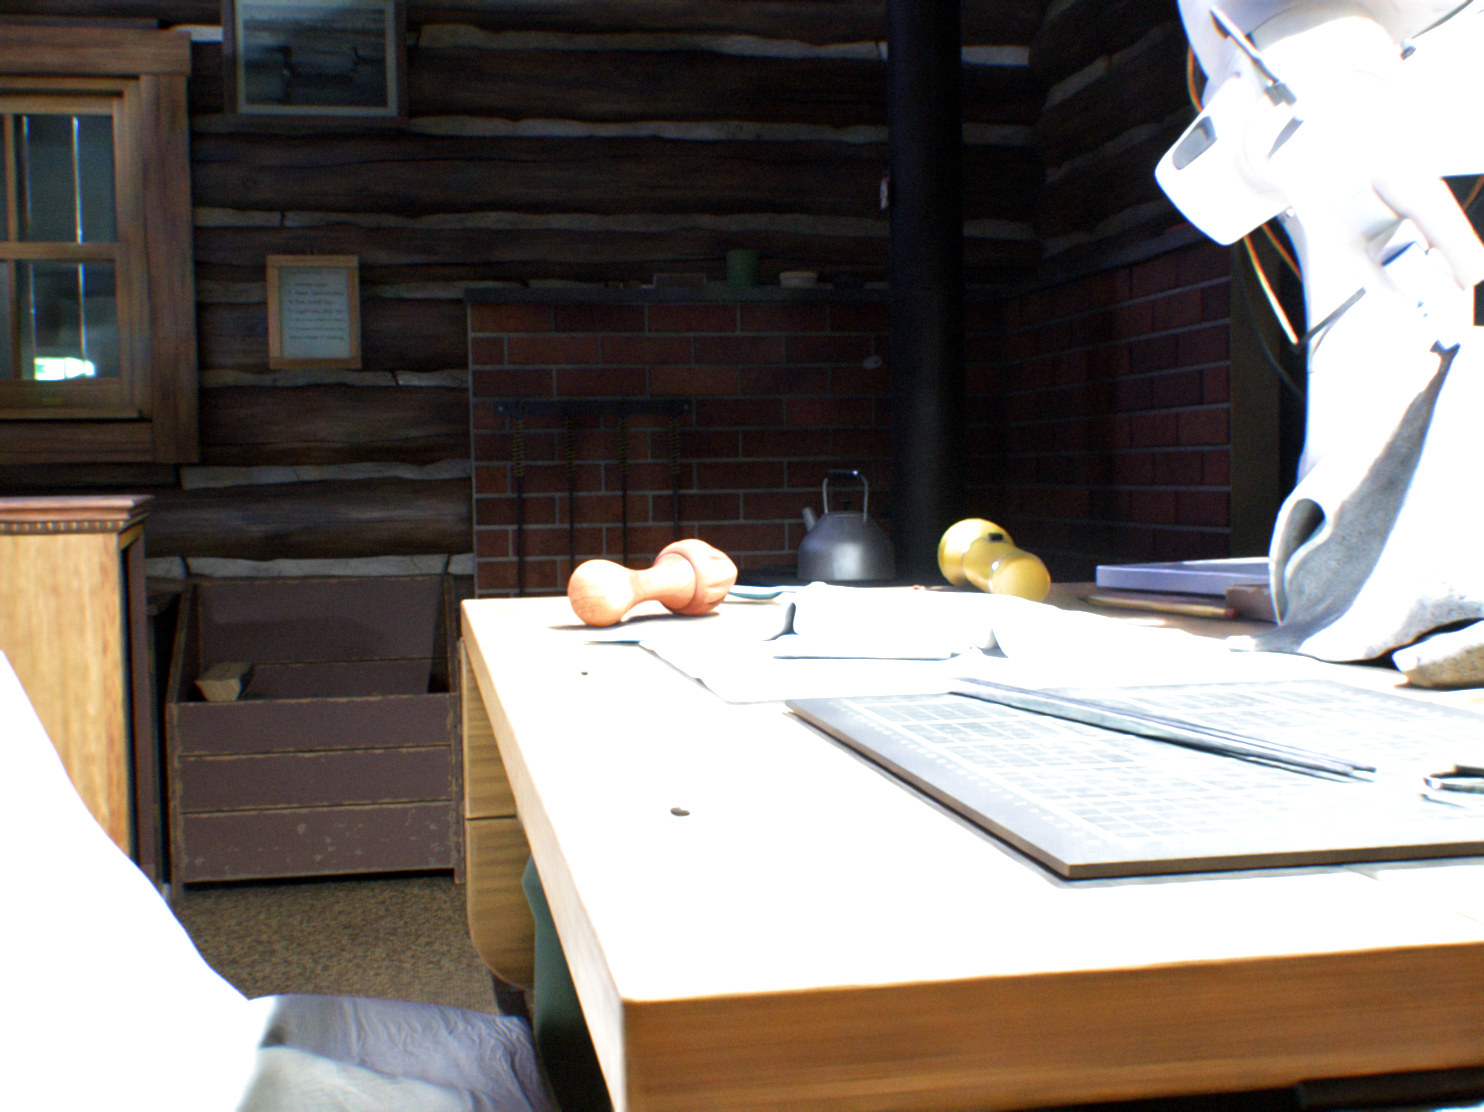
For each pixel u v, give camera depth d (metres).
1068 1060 0.329
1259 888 0.384
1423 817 0.431
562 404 3.966
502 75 4.065
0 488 3.951
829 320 4.115
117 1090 1.057
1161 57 3.587
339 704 3.609
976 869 0.407
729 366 4.079
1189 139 0.949
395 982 2.956
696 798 0.502
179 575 4.019
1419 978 0.342
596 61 4.110
